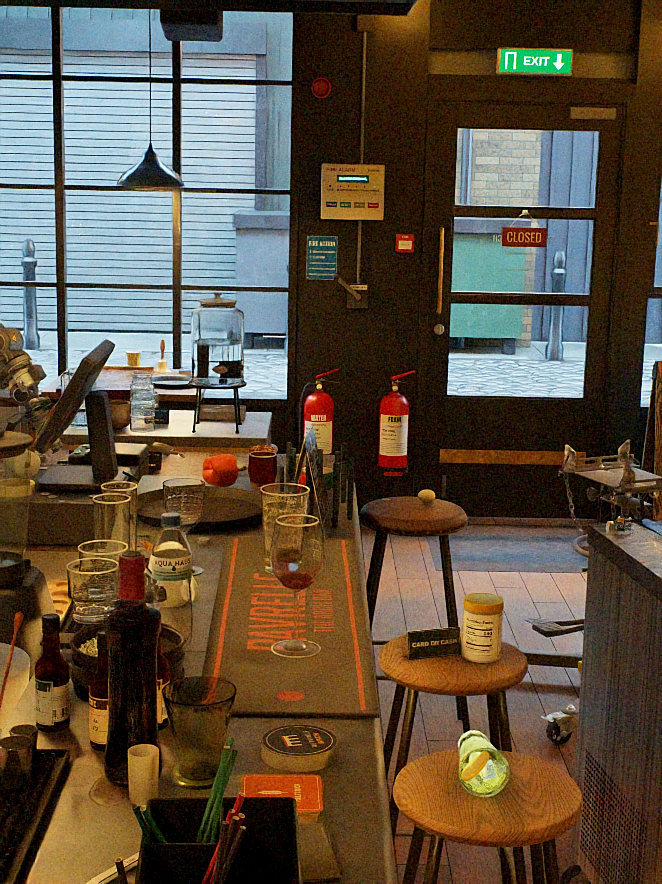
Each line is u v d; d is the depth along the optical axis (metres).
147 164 6.055
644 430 6.894
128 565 1.604
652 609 2.918
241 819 1.178
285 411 6.861
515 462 6.934
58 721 1.794
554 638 5.273
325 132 6.576
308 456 2.675
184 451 4.426
